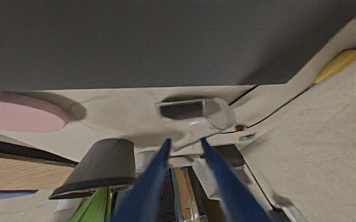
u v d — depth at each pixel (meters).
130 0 0.068
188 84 0.128
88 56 0.089
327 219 0.267
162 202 4.800
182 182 1.021
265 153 0.411
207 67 0.115
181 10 0.076
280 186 0.371
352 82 0.209
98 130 0.198
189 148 0.369
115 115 0.174
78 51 0.085
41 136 0.185
